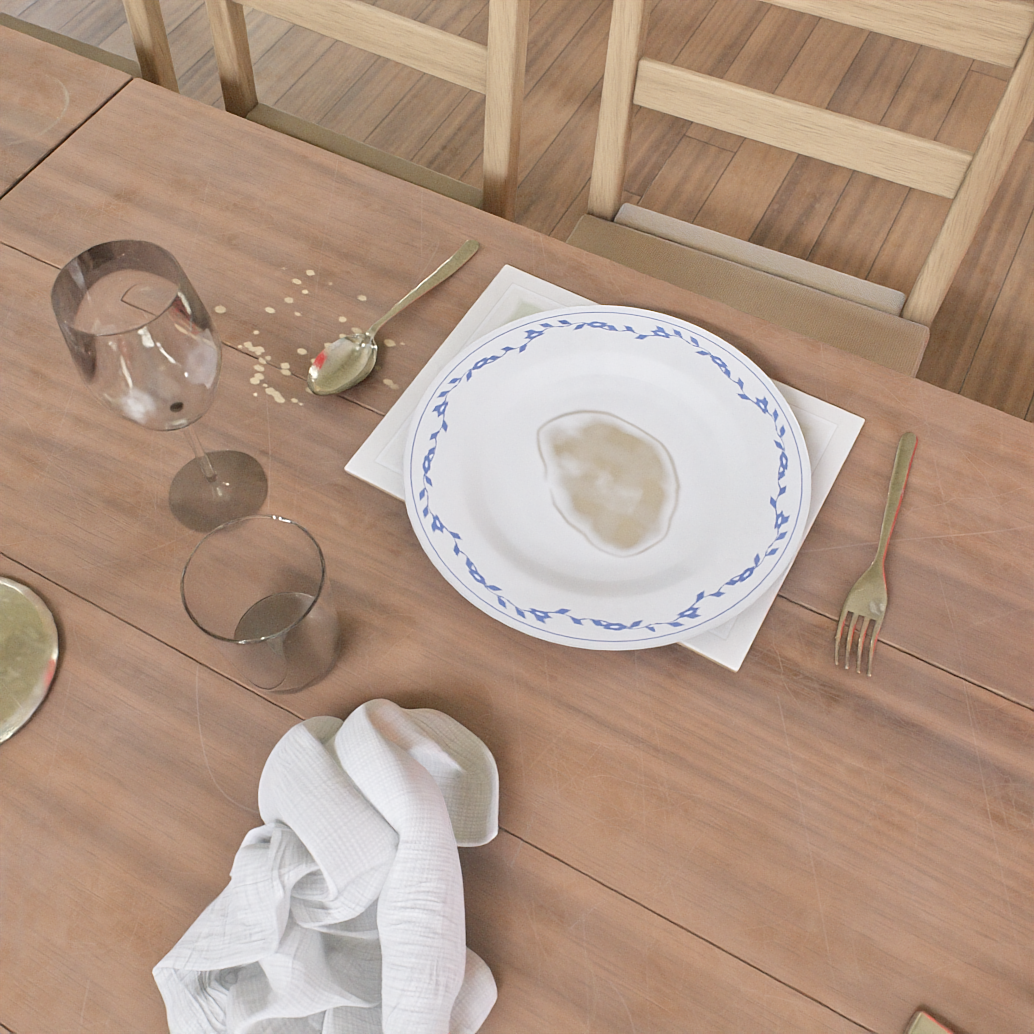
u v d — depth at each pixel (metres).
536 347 0.711
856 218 1.857
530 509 0.659
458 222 0.803
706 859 0.562
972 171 1.001
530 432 0.689
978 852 0.563
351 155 1.278
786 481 0.654
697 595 0.615
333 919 0.503
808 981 0.532
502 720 0.602
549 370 0.707
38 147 0.849
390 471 0.683
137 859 0.564
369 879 0.503
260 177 0.830
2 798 0.581
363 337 0.730
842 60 2.077
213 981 0.519
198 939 0.521
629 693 0.610
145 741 0.597
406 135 1.974
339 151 1.282
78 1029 0.523
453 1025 0.502
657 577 0.630
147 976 0.535
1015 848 0.564
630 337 0.714
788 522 0.638
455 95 2.031
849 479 0.684
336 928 0.513
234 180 0.828
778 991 0.530
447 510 0.646
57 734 0.600
